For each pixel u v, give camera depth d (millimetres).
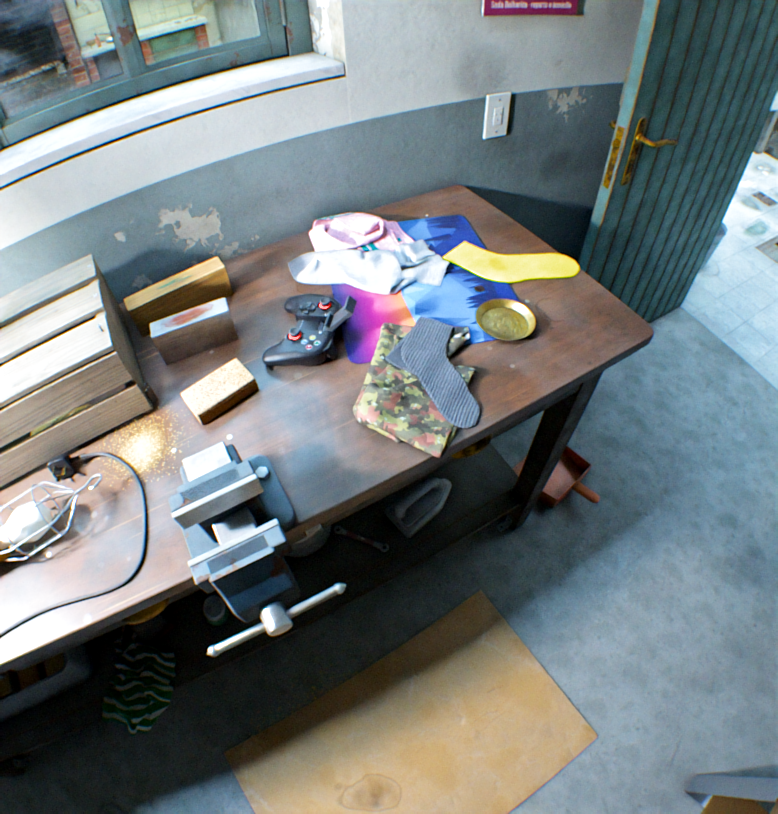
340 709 1196
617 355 775
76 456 672
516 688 1204
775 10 940
